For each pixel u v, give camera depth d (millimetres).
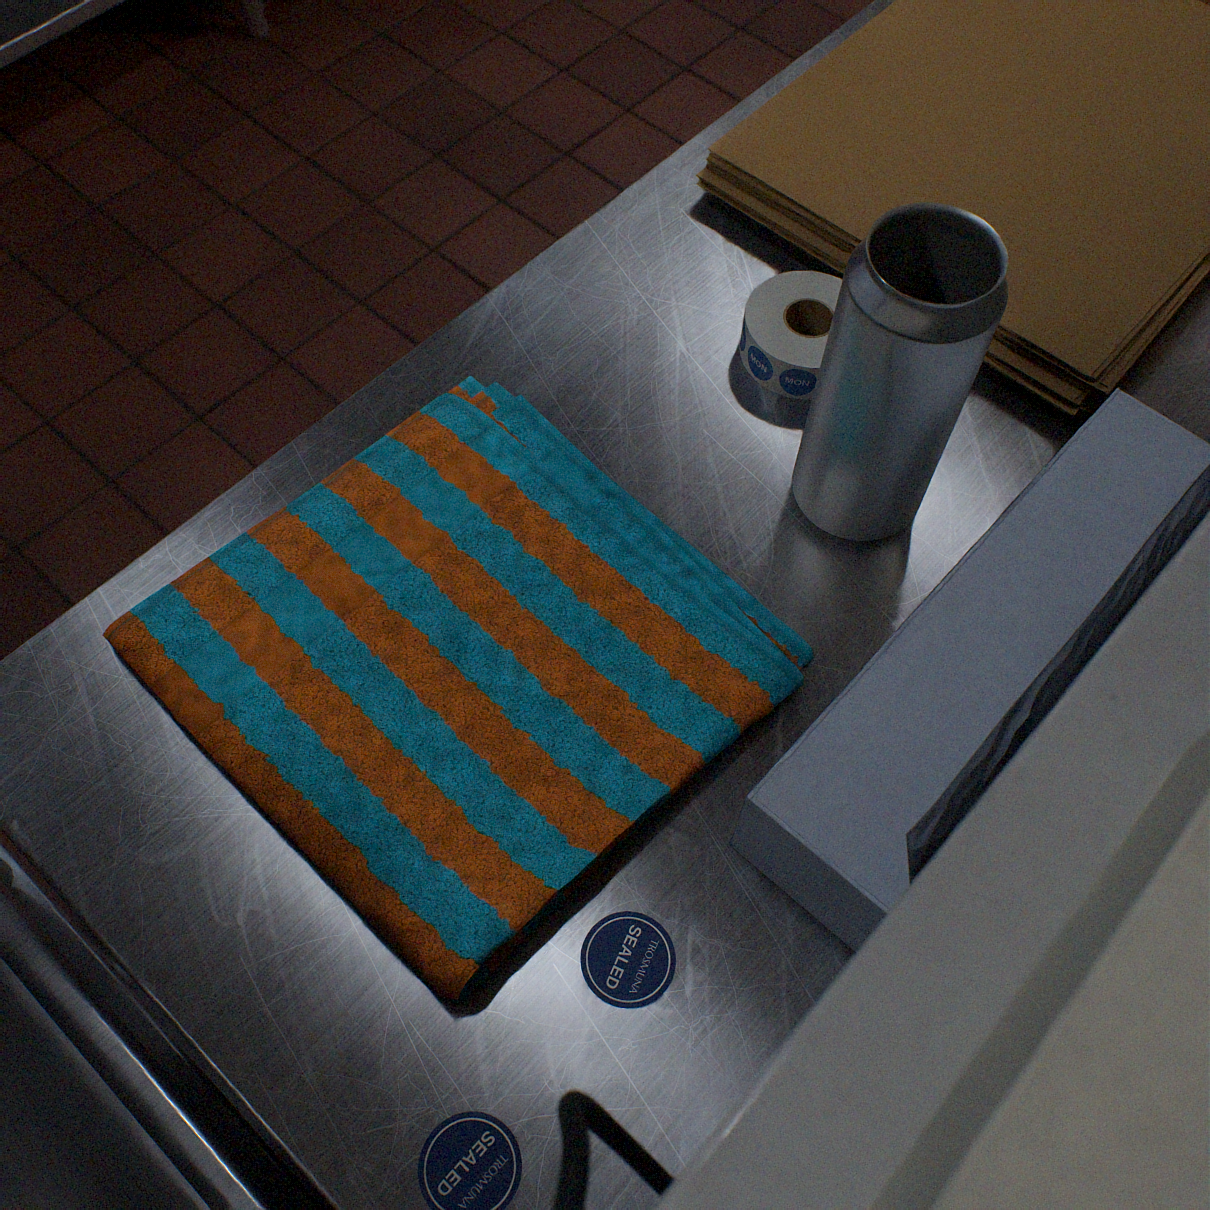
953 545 604
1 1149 352
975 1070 238
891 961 264
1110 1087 195
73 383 1799
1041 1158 190
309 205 1994
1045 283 652
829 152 701
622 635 558
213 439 1750
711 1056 481
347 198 2004
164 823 526
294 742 527
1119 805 283
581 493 602
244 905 509
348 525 586
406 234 1964
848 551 602
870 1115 248
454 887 491
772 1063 254
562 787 520
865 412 516
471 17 2249
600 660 551
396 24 2239
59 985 607
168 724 549
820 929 507
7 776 536
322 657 550
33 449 1738
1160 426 568
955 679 500
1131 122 718
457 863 499
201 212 1983
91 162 2038
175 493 1702
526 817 513
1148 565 496
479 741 530
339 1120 467
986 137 710
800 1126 247
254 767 521
